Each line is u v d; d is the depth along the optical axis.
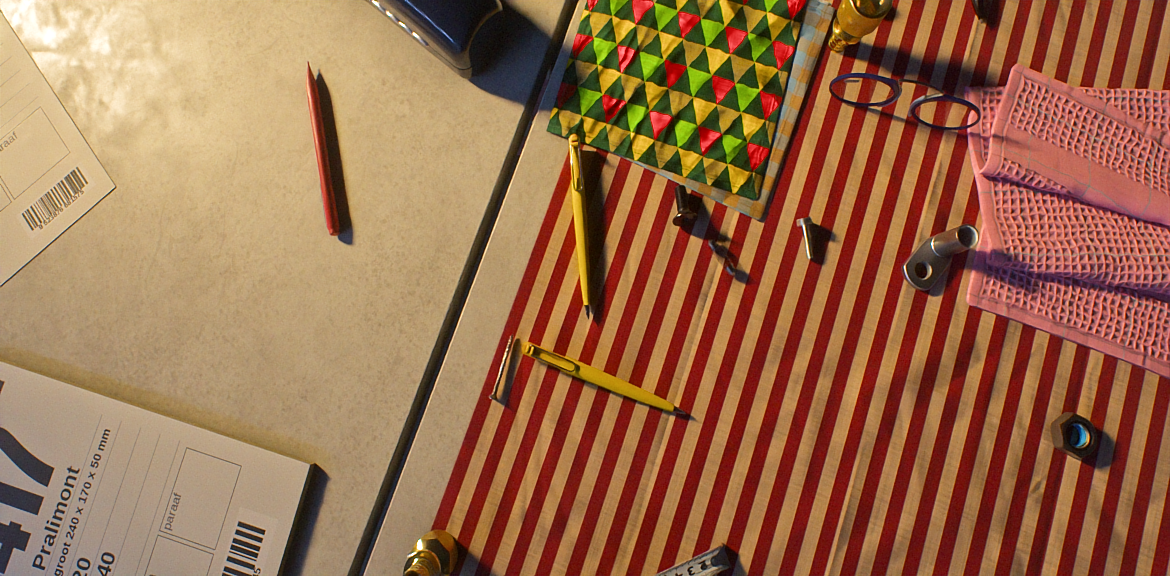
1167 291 0.388
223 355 0.407
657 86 0.425
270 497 0.384
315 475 0.394
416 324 0.407
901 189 0.414
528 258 0.413
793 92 0.424
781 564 0.378
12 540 0.384
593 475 0.389
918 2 0.434
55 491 0.388
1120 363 0.393
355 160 0.426
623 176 0.419
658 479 0.388
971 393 0.392
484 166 0.424
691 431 0.392
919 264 0.406
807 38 0.430
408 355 0.404
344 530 0.388
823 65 0.429
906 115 0.422
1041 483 0.383
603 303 0.406
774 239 0.410
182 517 0.384
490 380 0.400
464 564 0.382
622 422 0.394
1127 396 0.390
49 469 0.390
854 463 0.387
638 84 0.426
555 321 0.405
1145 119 0.411
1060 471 0.384
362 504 0.390
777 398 0.394
